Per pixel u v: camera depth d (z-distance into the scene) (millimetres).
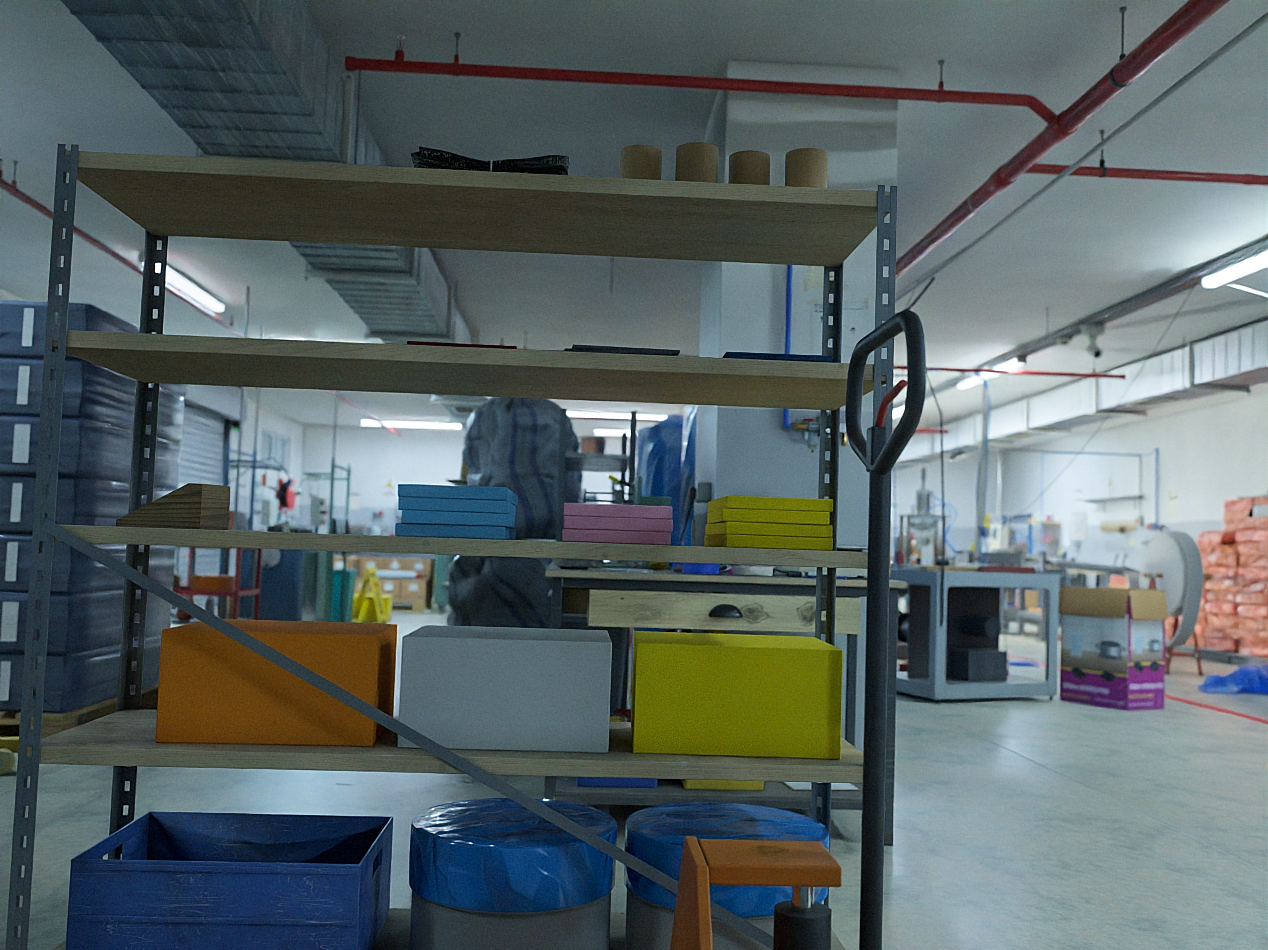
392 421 17022
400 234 2365
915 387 1505
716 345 4194
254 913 1981
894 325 1596
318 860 2336
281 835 2335
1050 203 5714
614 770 1986
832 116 4181
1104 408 10286
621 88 4465
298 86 3614
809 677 2075
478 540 1996
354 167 2023
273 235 2406
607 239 2349
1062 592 7223
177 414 5595
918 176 5377
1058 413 11263
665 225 2234
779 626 3452
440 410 15612
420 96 4613
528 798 1970
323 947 1984
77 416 4554
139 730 2126
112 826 2341
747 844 1679
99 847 2079
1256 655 10025
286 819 2338
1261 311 7947
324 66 3954
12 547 4494
